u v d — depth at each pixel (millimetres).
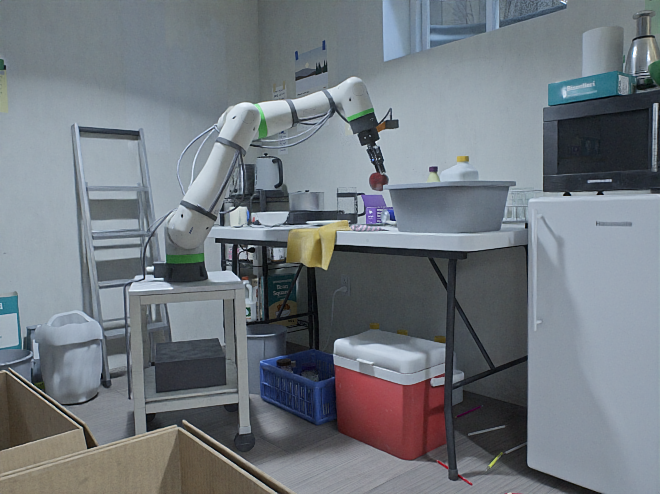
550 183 1595
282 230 2129
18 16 2564
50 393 2363
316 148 3094
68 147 2729
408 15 2785
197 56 3170
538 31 2089
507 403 2275
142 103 2967
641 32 1548
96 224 2832
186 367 1863
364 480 1666
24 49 2585
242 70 3372
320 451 1870
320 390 2084
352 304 2955
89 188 2673
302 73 3142
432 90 2474
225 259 3273
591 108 1496
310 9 3057
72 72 2728
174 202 3110
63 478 484
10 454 716
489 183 1583
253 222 2736
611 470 1455
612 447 1449
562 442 1551
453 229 1604
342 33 2880
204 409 2287
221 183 1782
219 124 1955
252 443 1881
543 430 1592
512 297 2242
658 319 1347
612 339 1431
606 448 1461
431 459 1793
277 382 2279
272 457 1834
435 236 1582
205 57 3204
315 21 3032
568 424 1535
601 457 1472
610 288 1427
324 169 3055
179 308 3155
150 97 2996
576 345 1503
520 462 1758
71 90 2728
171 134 3083
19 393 1015
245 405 1861
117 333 2642
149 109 2994
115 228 2897
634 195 1429
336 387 2011
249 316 3226
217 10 3244
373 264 2819
